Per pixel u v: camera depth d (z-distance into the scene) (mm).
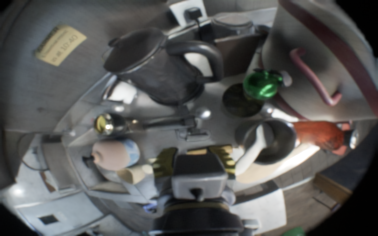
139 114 376
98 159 235
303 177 526
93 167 636
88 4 91
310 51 63
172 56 161
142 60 133
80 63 243
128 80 176
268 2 143
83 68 266
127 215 1159
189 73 226
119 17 164
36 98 236
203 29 272
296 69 111
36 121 327
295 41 78
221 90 301
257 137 174
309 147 165
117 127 282
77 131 511
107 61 154
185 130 316
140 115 374
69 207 707
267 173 201
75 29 138
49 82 228
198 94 299
